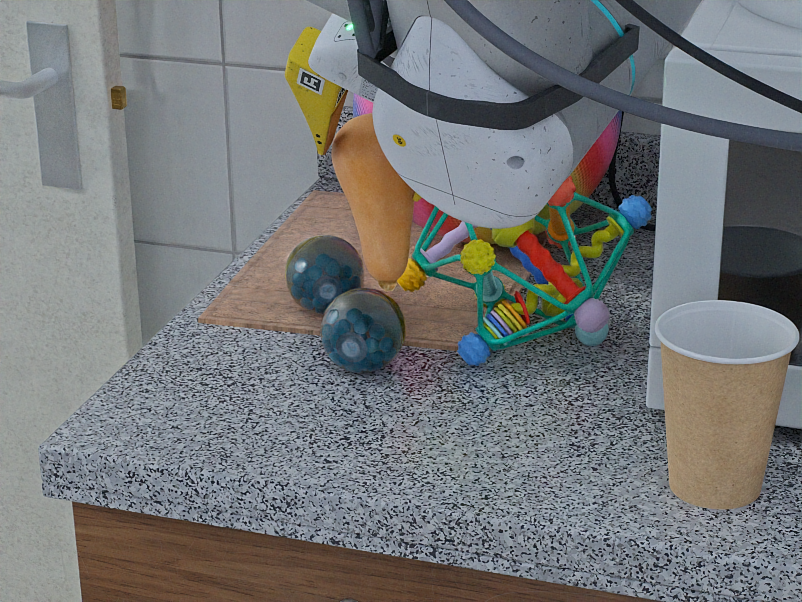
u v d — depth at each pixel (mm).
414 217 1465
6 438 1792
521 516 1111
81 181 1633
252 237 1761
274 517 1162
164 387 1282
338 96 1132
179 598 1256
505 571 1122
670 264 1164
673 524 1101
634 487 1143
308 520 1155
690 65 1106
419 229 1551
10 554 1855
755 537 1086
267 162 1721
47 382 1743
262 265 1479
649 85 1567
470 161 817
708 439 1091
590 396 1262
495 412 1241
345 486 1148
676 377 1087
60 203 1651
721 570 1071
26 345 1734
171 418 1238
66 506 1800
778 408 1103
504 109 783
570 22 776
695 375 1073
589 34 804
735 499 1113
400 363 1314
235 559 1226
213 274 1793
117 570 1264
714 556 1069
